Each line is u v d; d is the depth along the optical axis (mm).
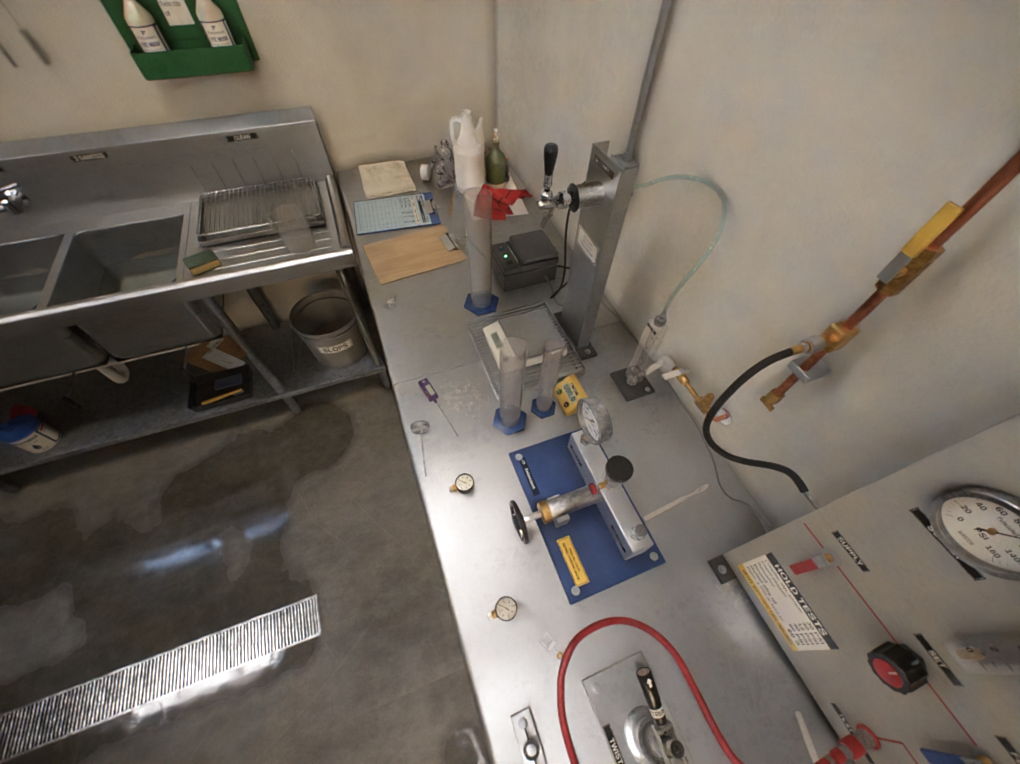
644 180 1002
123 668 1465
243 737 1367
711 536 908
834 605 634
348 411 2102
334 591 1625
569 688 744
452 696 1445
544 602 823
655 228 1014
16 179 1362
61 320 1249
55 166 1372
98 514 1771
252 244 1455
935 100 480
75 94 1293
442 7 1450
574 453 968
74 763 1319
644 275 1111
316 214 1497
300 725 1389
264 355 2044
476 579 844
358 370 2007
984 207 468
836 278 642
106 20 1199
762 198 722
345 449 1979
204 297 1357
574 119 1218
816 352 657
